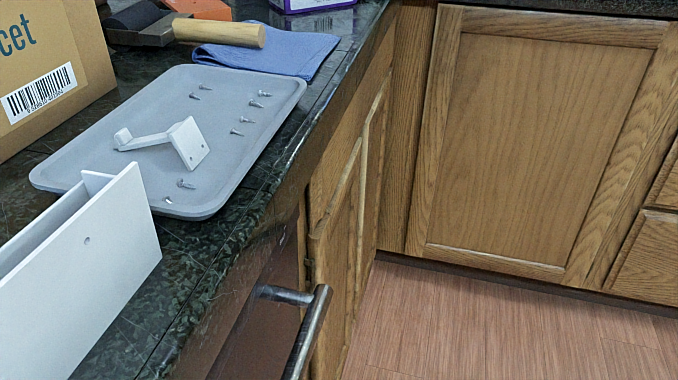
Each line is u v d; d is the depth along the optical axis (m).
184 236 0.342
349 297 1.034
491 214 1.295
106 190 0.259
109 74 0.516
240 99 0.505
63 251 0.236
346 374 1.273
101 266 0.265
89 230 0.251
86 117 0.475
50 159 0.380
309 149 0.469
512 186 1.232
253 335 0.498
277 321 0.578
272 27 0.673
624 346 1.362
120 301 0.288
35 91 0.429
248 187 0.389
